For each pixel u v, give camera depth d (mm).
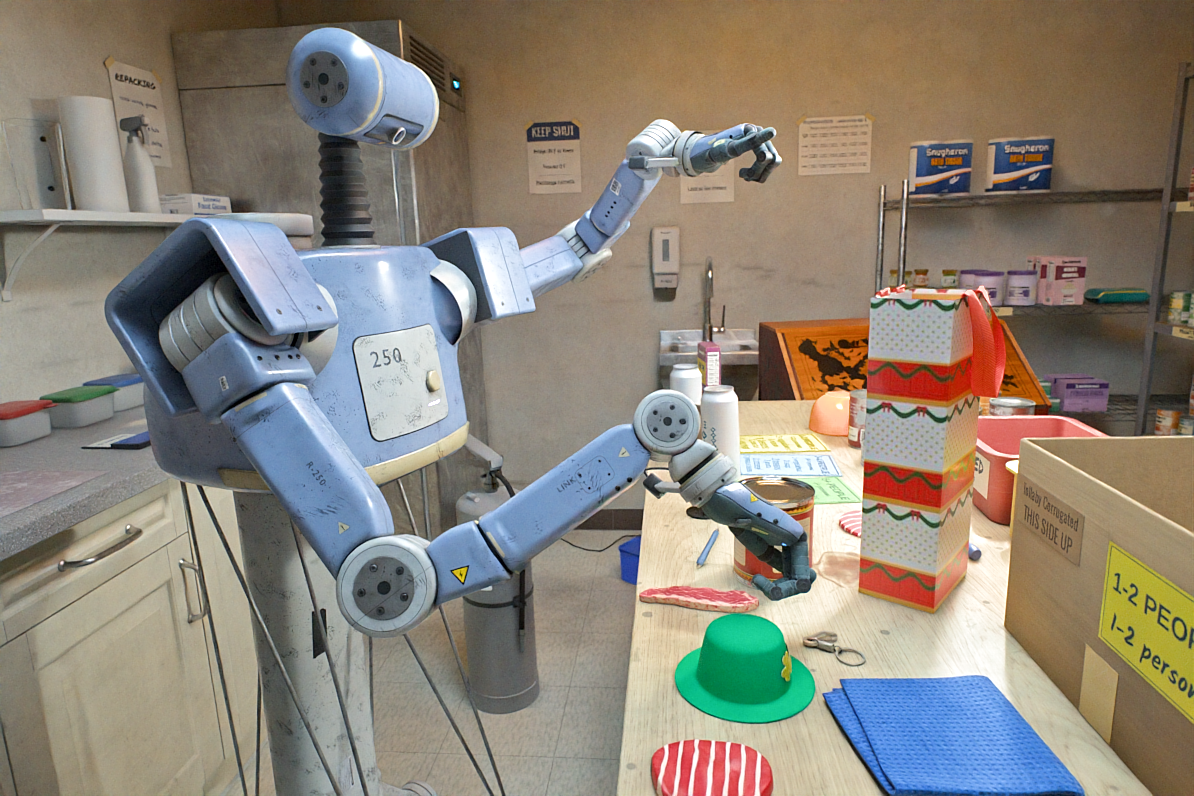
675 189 3033
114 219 1801
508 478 3365
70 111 1819
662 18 2902
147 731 1468
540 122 3026
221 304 738
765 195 3006
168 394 778
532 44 2966
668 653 807
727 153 1024
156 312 823
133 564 1441
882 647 805
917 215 2969
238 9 2755
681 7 2887
